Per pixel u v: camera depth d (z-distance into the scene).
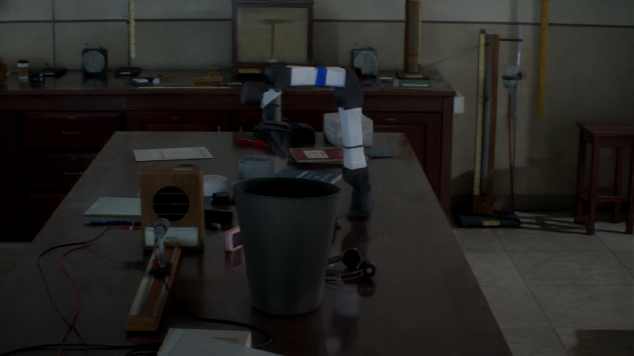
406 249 3.316
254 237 2.746
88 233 3.441
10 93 6.203
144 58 6.978
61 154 6.297
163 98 6.245
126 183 4.067
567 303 5.516
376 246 3.343
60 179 6.326
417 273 3.099
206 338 1.887
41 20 6.911
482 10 6.943
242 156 4.520
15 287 2.939
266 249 2.736
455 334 2.653
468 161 7.161
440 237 3.438
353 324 2.716
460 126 7.108
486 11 6.945
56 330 2.644
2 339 2.577
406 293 2.937
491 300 5.564
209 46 6.968
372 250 3.304
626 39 6.995
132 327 2.636
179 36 6.951
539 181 7.198
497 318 5.317
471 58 7.011
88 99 6.239
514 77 6.682
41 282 2.983
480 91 6.775
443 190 6.387
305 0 6.570
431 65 7.017
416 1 6.649
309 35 6.601
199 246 3.269
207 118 6.261
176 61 6.986
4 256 6.171
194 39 6.957
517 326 5.212
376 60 6.714
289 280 2.745
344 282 3.021
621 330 5.147
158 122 6.265
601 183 7.208
